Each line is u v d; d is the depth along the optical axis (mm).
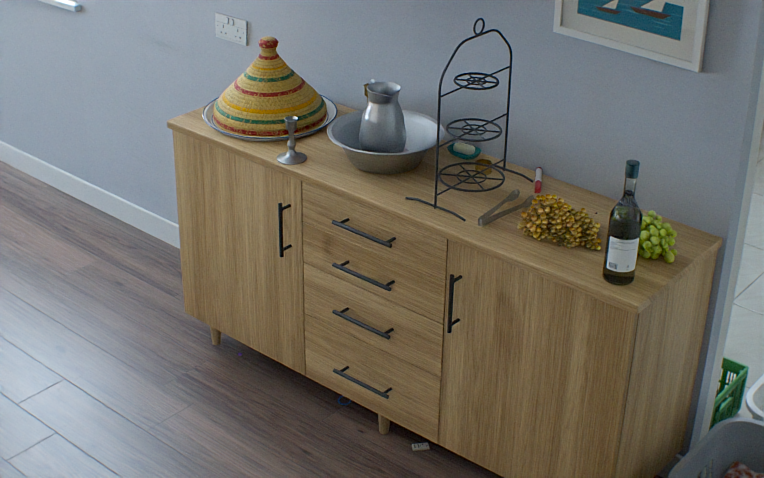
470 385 3206
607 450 2970
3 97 5088
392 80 3589
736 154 2929
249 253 3619
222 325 3844
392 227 3184
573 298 2871
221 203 3621
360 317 3395
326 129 3589
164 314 4175
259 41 3537
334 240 3350
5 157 5225
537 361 3018
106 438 3555
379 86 3348
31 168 5106
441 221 3086
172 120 3637
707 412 3368
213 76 4115
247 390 3792
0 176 5125
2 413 3643
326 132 3569
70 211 4844
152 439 3559
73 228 4716
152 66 4318
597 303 2828
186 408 3700
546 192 3243
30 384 3784
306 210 3381
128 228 4723
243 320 3760
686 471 3082
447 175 3233
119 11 4333
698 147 2994
